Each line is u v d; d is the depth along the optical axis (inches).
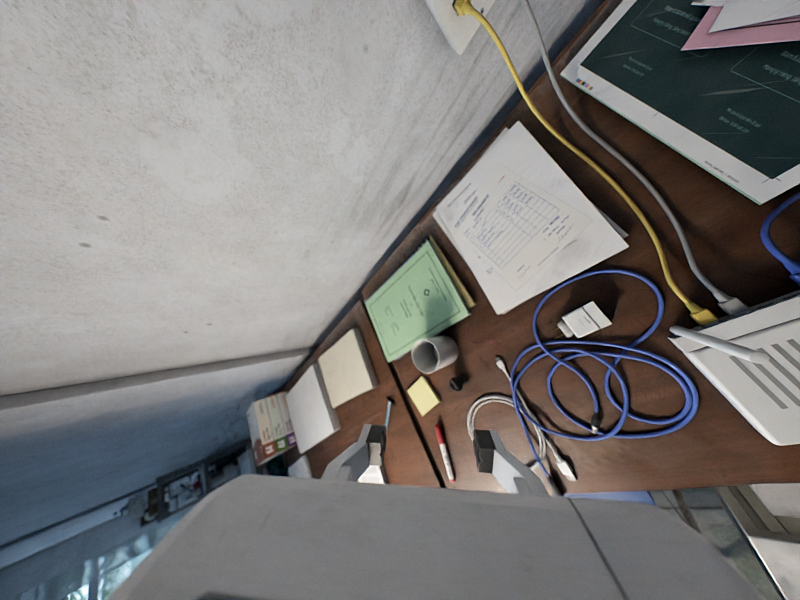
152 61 9.27
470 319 19.04
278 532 3.18
